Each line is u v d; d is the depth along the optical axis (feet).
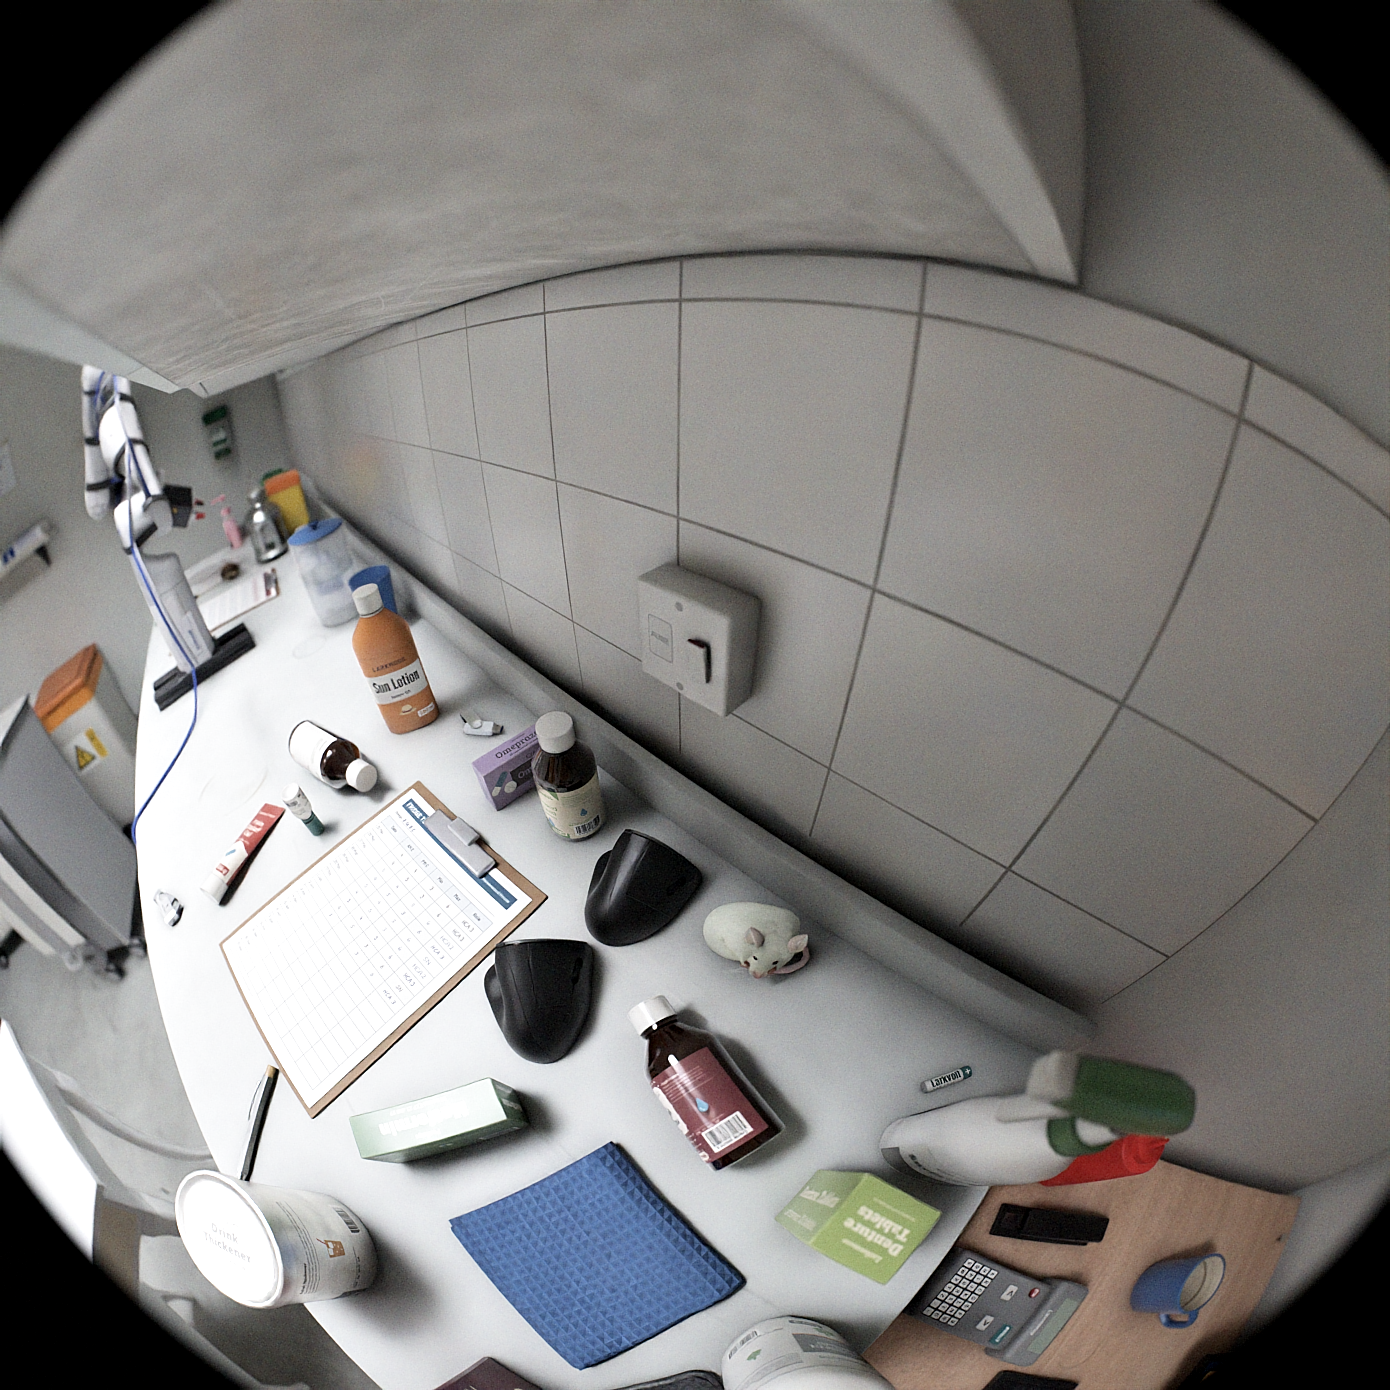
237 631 2.356
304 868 1.373
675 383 0.968
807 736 1.228
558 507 1.450
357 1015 1.025
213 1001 0.901
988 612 0.790
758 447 0.928
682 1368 0.393
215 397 3.890
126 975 2.462
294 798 1.352
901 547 0.843
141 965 2.657
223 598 2.866
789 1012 1.188
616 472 1.216
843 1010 1.188
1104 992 0.922
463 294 1.088
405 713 1.873
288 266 0.316
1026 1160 0.481
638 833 1.389
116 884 2.765
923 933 1.172
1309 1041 0.460
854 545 0.904
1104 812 0.779
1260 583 0.445
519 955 1.091
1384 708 0.311
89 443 1.336
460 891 1.397
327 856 1.414
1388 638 0.285
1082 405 0.531
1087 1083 0.365
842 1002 1.206
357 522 3.453
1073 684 0.735
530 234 0.505
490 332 1.259
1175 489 0.492
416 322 1.508
